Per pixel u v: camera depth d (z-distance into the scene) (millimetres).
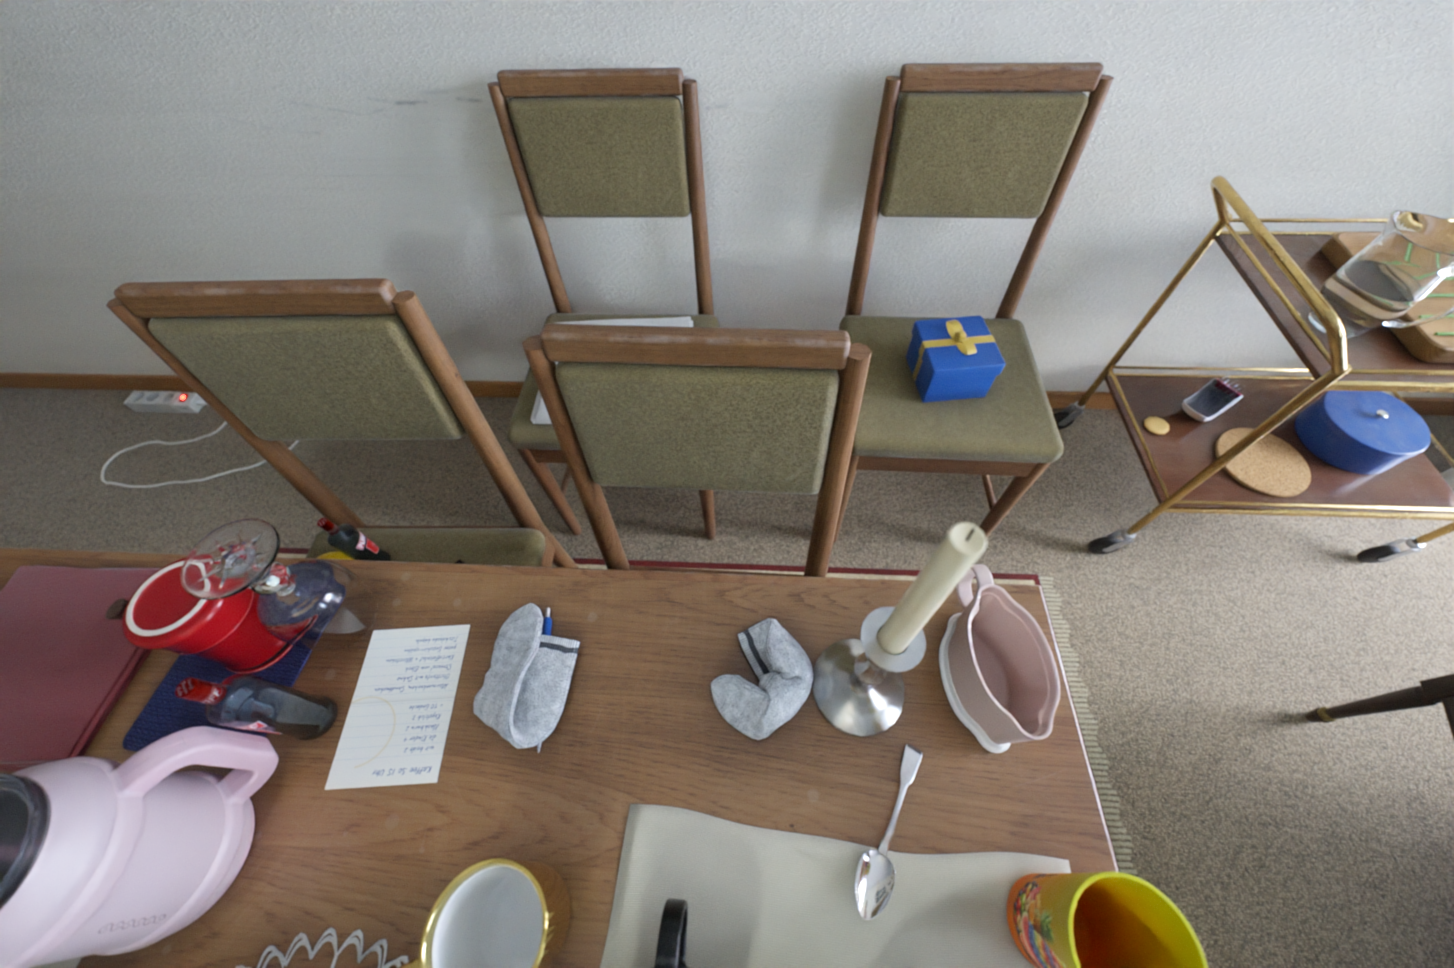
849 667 542
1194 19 897
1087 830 480
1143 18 899
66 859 359
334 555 911
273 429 804
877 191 1075
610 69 952
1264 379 1429
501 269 1382
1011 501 1230
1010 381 1147
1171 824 1104
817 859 474
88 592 621
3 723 546
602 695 554
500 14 939
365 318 662
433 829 496
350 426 796
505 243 1318
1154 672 1264
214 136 1139
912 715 535
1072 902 356
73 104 1100
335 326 662
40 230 1355
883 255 1293
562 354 595
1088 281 1323
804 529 1494
